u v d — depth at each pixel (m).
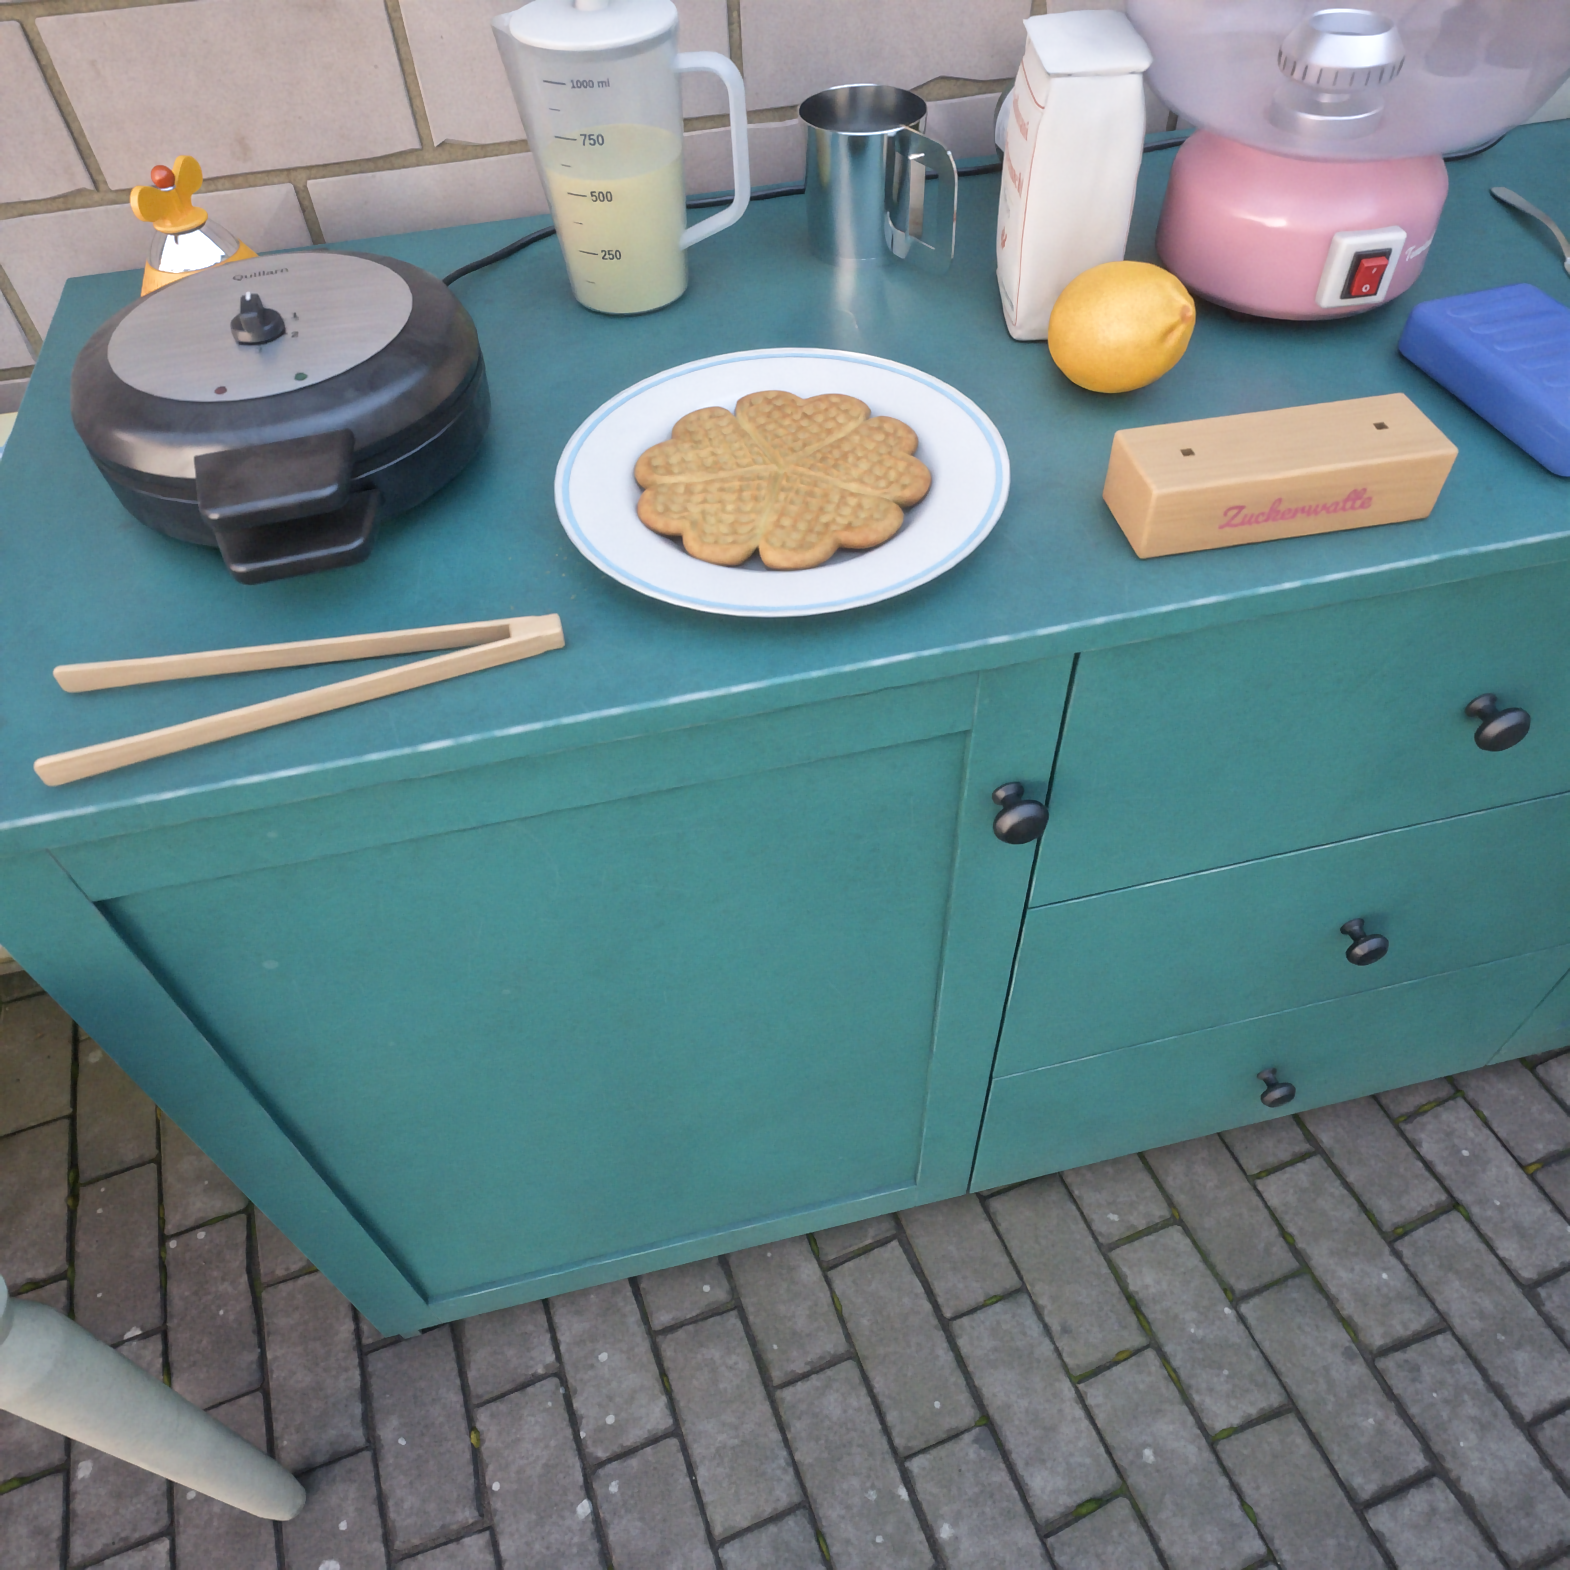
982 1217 1.272
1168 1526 1.081
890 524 0.637
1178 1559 1.064
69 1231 1.298
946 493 0.658
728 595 0.604
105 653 0.621
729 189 1.004
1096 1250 1.246
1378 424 0.643
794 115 0.974
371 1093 0.825
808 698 0.605
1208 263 0.780
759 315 0.833
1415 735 0.779
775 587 0.609
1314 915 0.935
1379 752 0.784
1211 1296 1.212
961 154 1.026
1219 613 0.628
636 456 0.695
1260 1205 1.271
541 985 0.775
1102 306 0.692
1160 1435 1.130
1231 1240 1.248
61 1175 1.338
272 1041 0.753
